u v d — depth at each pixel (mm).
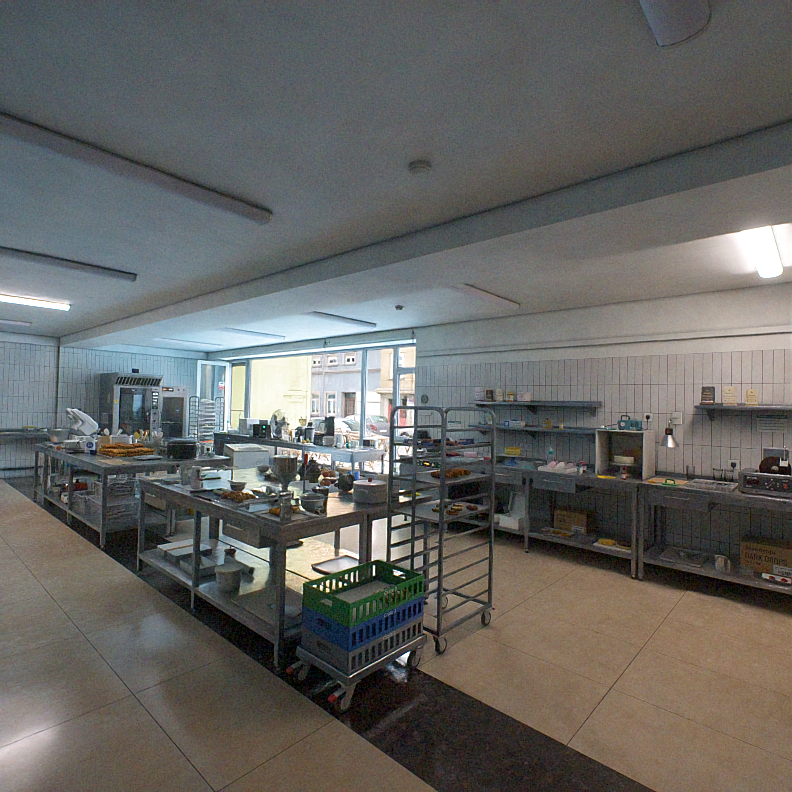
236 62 1651
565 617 3519
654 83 1703
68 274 4568
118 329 7132
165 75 1726
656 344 4912
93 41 1570
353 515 3096
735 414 4438
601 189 2393
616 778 1991
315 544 4514
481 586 4086
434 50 1572
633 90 1743
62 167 2439
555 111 1878
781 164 1916
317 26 1484
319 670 2739
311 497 3181
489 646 3064
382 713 2372
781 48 1526
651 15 1343
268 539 2896
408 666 2757
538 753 2124
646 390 4960
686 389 4714
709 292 4611
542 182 2469
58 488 6446
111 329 7345
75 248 3763
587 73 1661
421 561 4702
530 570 4521
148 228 3280
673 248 3415
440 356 6805
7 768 1962
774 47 1522
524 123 1962
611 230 2634
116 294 5396
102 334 7631
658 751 2155
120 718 2286
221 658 2841
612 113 1881
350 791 1889
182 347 10696
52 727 2212
